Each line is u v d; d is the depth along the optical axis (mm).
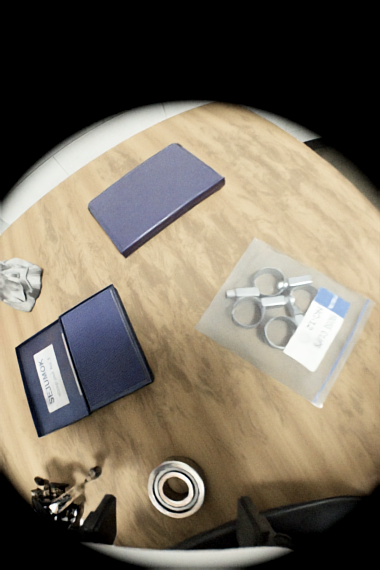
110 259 228
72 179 268
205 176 211
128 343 194
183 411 187
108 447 193
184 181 214
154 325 206
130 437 191
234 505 165
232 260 204
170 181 217
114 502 119
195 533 166
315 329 162
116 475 187
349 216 191
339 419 164
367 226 186
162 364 198
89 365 197
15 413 217
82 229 245
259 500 163
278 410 174
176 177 217
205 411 184
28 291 225
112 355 194
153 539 170
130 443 190
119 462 188
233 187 219
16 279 215
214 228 213
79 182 264
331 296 166
